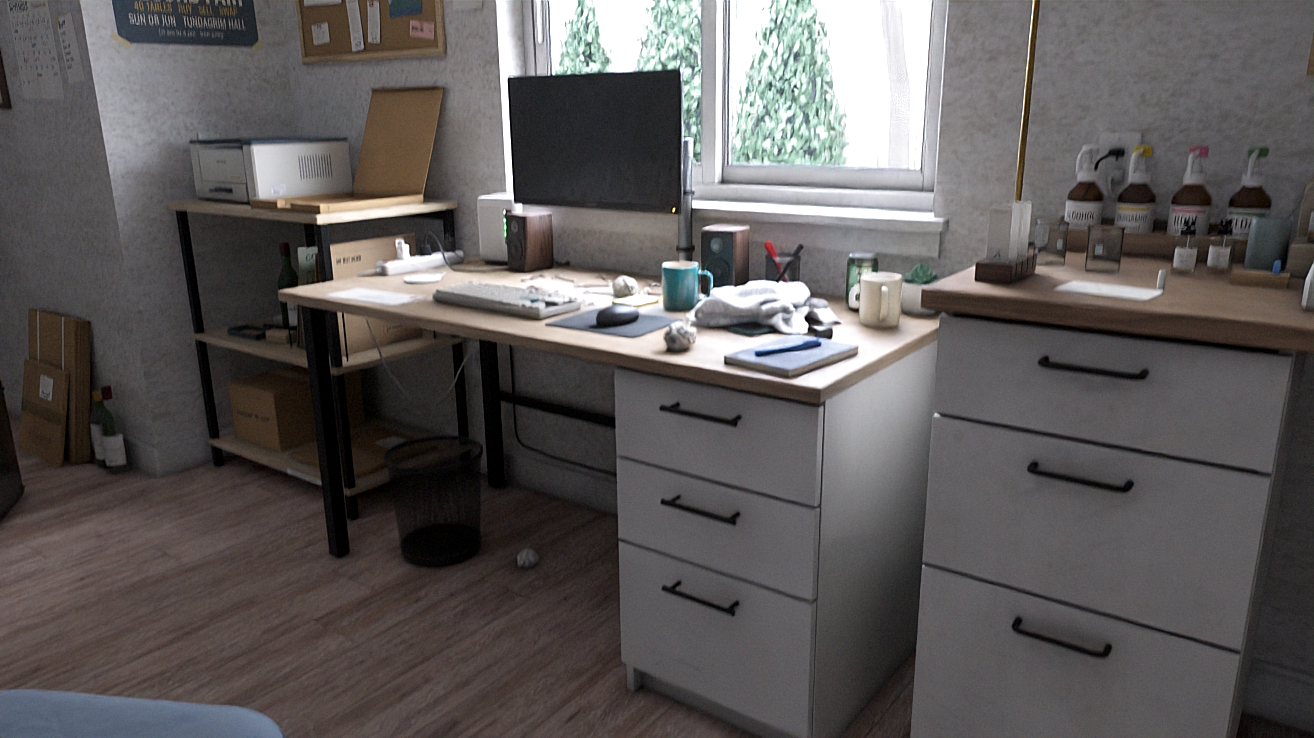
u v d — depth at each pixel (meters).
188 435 3.188
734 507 1.642
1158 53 1.699
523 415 2.943
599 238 2.592
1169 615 1.320
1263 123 1.628
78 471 3.181
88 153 2.920
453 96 2.815
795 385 1.482
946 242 2.008
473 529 2.505
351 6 2.985
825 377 1.516
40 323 3.311
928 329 1.830
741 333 1.809
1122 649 1.370
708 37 2.366
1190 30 1.662
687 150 2.261
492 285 2.195
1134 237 1.659
